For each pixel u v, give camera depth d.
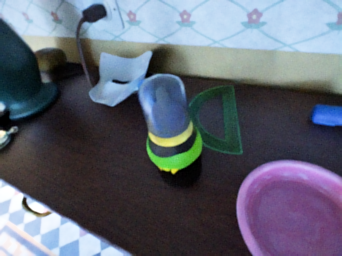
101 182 0.259
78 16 0.407
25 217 1.091
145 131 0.310
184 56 0.375
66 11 0.410
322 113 0.252
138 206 0.230
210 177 0.241
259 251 0.159
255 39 0.296
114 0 0.339
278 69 0.318
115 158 0.283
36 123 0.366
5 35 0.309
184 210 0.219
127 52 0.429
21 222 1.075
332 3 0.230
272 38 0.285
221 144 0.269
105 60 0.419
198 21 0.311
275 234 0.183
